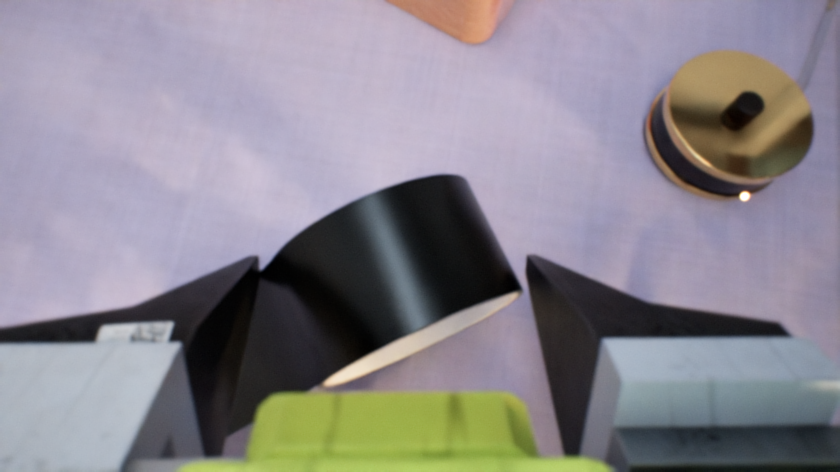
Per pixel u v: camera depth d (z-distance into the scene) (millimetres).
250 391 177
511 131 226
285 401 78
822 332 207
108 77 229
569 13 240
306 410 77
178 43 234
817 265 214
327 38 235
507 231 215
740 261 214
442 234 152
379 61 233
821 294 211
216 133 224
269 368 172
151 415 95
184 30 235
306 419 75
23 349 106
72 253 211
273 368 171
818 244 216
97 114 225
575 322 125
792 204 220
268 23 237
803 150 203
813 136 205
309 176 220
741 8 242
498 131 226
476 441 73
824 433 104
